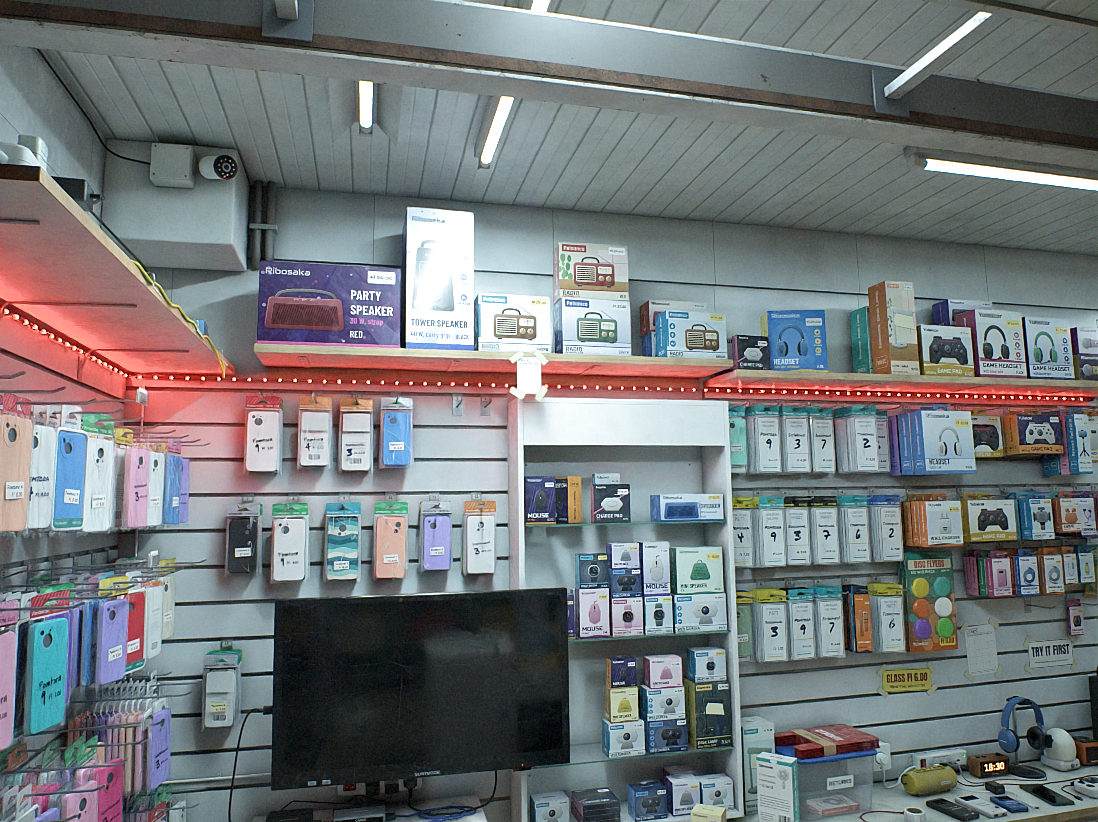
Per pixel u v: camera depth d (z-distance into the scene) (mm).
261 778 2028
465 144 1985
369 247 2275
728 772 2237
